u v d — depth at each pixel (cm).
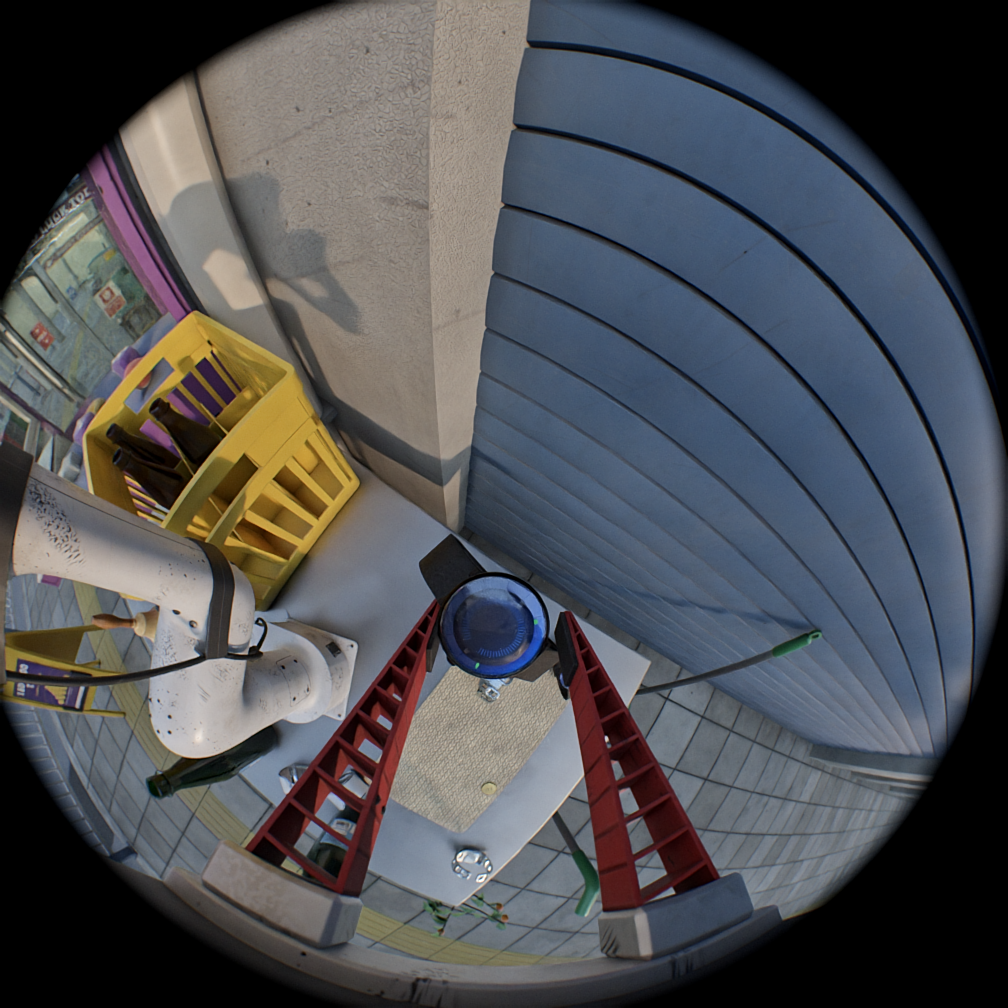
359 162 12.2
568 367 33.3
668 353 23.7
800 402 16.8
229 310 28.8
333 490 45.0
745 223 9.9
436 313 25.3
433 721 34.4
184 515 17.5
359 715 6.0
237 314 30.3
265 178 14.6
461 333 31.7
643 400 30.1
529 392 40.9
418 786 30.1
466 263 23.2
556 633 11.8
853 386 11.3
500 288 28.7
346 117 8.2
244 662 15.9
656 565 56.0
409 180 13.0
